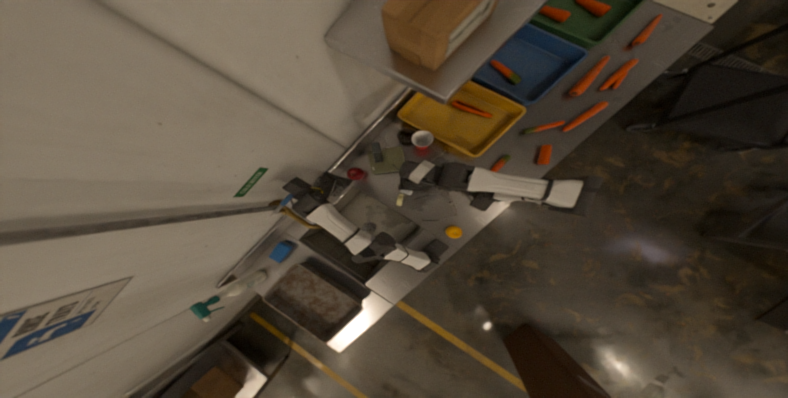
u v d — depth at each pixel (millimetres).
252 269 935
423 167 422
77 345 496
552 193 341
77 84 194
